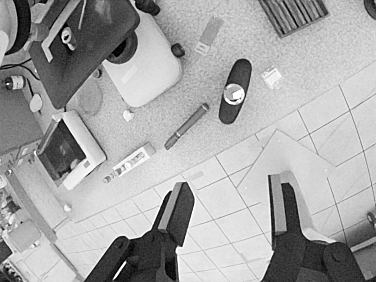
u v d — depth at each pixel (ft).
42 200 2.163
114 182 1.688
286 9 0.799
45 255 8.461
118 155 1.559
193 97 1.192
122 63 1.051
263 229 4.243
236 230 4.509
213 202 4.444
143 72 1.057
